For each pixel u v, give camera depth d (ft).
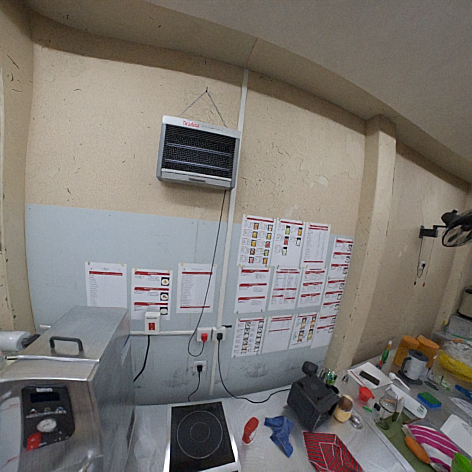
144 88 2.515
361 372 3.788
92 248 2.640
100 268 2.708
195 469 1.746
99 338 1.620
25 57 1.946
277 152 3.220
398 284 4.862
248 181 3.154
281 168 3.282
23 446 1.077
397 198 4.305
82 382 1.150
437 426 2.615
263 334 3.680
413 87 2.153
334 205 3.723
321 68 2.553
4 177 1.900
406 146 4.213
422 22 1.503
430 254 5.281
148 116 2.601
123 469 1.768
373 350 5.051
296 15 1.587
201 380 3.469
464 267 5.667
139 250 2.835
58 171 2.368
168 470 1.713
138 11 1.878
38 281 2.459
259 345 3.697
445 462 2.109
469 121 2.572
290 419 2.767
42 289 2.489
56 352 1.297
